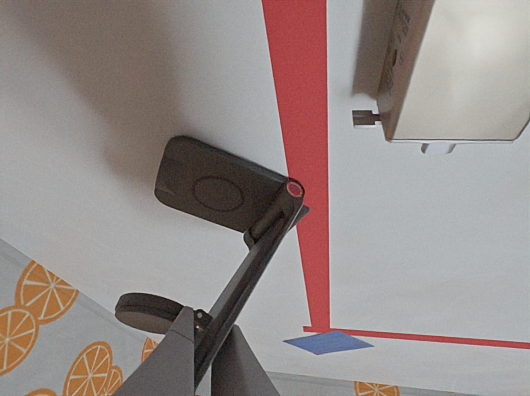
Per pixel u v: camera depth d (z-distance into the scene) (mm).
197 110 141
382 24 104
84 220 233
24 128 164
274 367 568
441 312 280
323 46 111
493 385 463
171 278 300
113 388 423
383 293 265
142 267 288
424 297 261
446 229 185
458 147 138
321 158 154
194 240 235
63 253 287
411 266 224
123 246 259
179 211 207
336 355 445
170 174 166
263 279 274
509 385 451
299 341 410
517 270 210
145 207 209
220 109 139
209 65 123
